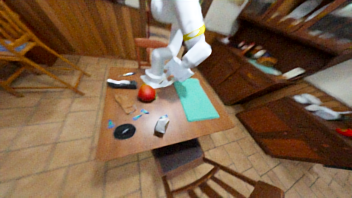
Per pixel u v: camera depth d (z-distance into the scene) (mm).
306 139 946
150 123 479
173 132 481
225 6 1409
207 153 1130
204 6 1363
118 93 543
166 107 571
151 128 464
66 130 908
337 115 867
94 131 966
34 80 1136
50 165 739
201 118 578
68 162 776
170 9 303
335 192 1254
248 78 1318
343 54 764
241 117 1552
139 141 413
